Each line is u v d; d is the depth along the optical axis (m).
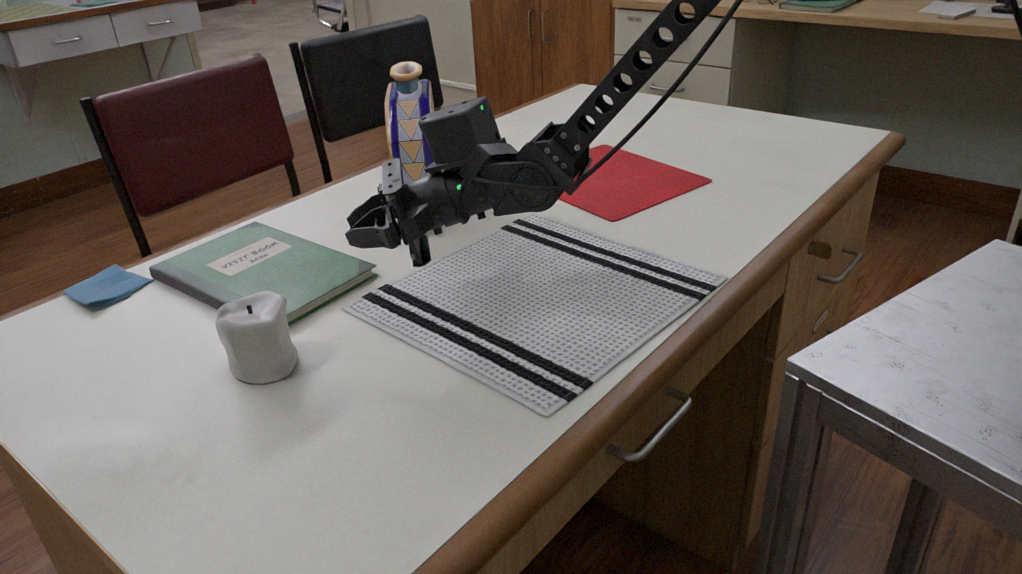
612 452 0.770
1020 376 0.681
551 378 0.763
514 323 0.856
